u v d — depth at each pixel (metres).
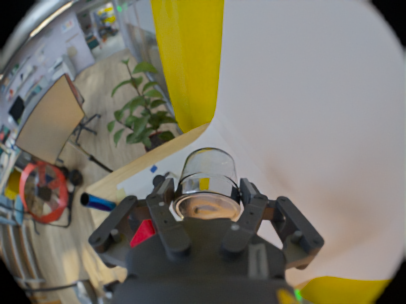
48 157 0.269
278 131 0.277
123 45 3.495
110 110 1.784
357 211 0.132
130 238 0.081
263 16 0.141
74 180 1.148
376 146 0.084
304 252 0.051
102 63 2.859
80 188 1.225
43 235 0.818
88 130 1.491
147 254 0.053
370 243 0.085
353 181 0.138
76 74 2.730
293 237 0.061
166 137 1.005
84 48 2.359
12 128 1.377
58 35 1.298
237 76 0.302
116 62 2.698
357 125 0.109
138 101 0.674
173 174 0.534
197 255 0.055
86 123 1.558
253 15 0.154
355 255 0.120
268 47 0.181
